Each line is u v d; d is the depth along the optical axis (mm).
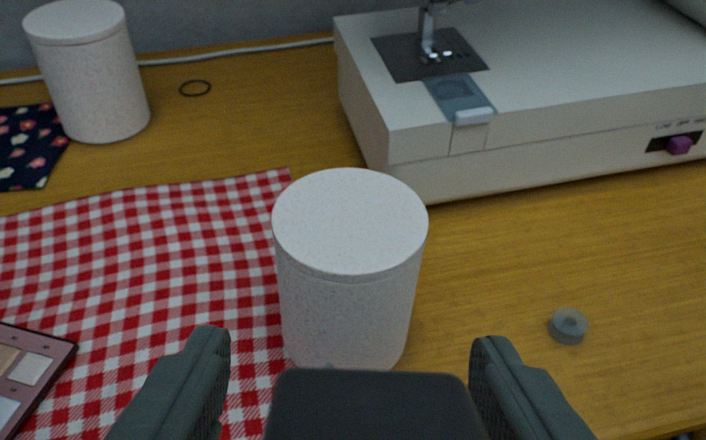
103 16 433
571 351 321
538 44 411
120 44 438
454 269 367
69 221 408
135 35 613
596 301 346
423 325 336
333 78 553
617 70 381
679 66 384
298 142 476
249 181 437
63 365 315
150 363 321
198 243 389
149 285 362
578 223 396
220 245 387
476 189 394
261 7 622
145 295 356
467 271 366
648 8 452
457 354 321
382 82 378
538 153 381
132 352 326
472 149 365
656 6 455
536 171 394
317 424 75
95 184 441
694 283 354
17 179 444
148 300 352
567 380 308
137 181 443
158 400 134
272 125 496
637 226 392
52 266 378
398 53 407
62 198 430
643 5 457
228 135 486
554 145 379
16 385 306
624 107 368
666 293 349
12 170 453
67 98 445
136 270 373
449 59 399
